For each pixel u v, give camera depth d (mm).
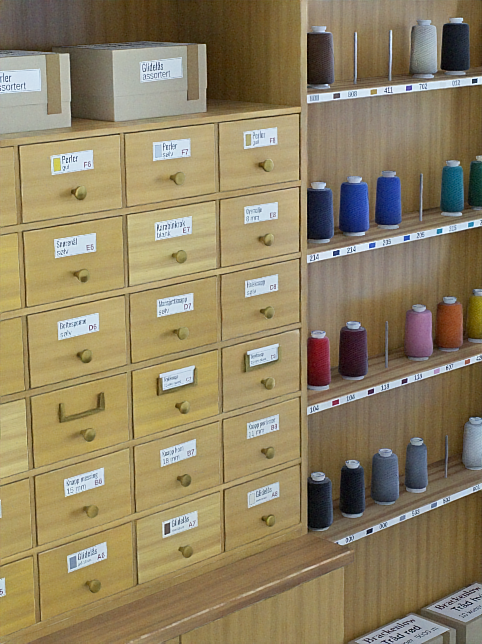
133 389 2389
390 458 3210
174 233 2394
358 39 3084
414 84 2978
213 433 2531
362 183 3005
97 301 2308
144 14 2677
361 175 3159
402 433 3400
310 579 2600
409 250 3311
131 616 2411
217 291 2485
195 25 2702
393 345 3326
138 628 2368
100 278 2304
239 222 2492
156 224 2365
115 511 2404
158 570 2493
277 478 2661
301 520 2728
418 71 3082
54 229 2227
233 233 2486
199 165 2409
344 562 2657
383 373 3137
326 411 3205
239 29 2624
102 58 2336
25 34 2507
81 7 2578
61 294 2256
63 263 2249
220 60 2672
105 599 2422
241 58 2633
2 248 2168
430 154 3307
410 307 3346
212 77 2694
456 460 3509
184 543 2525
